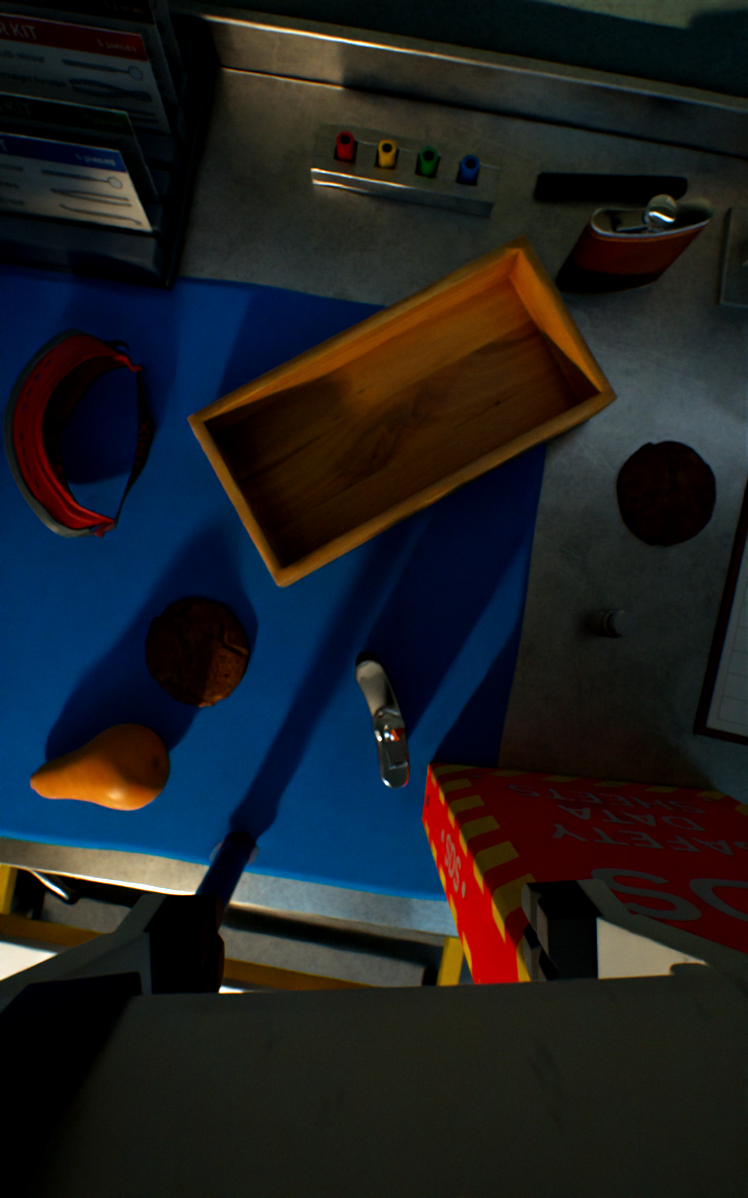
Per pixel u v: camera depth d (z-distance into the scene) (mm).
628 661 545
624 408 549
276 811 537
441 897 537
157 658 528
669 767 544
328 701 538
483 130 551
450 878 385
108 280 543
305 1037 63
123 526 538
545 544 546
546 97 529
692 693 546
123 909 1420
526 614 544
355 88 552
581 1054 59
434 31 565
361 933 1428
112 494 539
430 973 1385
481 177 530
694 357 551
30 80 479
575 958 104
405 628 542
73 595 537
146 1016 66
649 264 503
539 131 552
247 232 546
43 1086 51
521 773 527
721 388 551
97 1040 59
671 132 543
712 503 541
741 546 546
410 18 556
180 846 535
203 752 537
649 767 544
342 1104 54
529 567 545
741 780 545
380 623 542
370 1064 59
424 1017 65
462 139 551
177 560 539
